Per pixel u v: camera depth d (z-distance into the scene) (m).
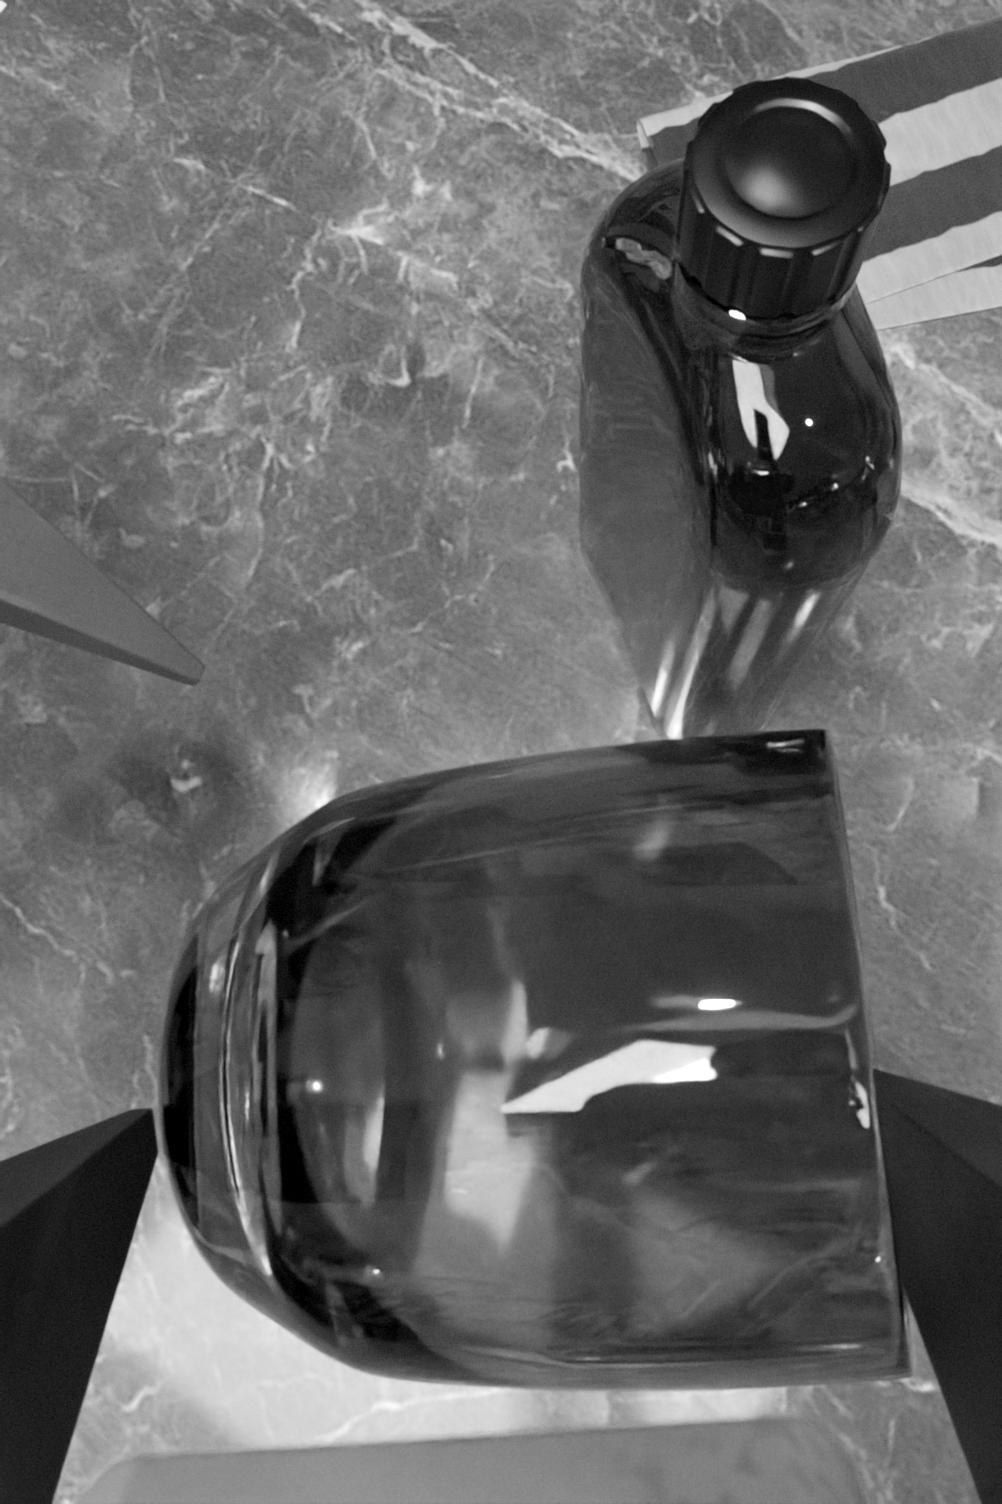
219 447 0.412
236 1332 0.352
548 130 0.431
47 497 0.412
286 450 0.411
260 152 0.436
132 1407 0.350
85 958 0.378
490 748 0.385
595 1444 0.052
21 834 0.387
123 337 0.423
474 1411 0.344
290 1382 0.349
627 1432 0.053
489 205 0.426
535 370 0.412
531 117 0.433
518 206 0.426
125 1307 0.355
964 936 0.365
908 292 0.409
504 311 0.417
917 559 0.390
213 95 0.442
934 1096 0.126
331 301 0.422
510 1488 0.050
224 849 0.383
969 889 0.367
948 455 0.397
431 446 0.408
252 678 0.394
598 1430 0.053
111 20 0.451
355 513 0.404
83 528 0.409
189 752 0.390
